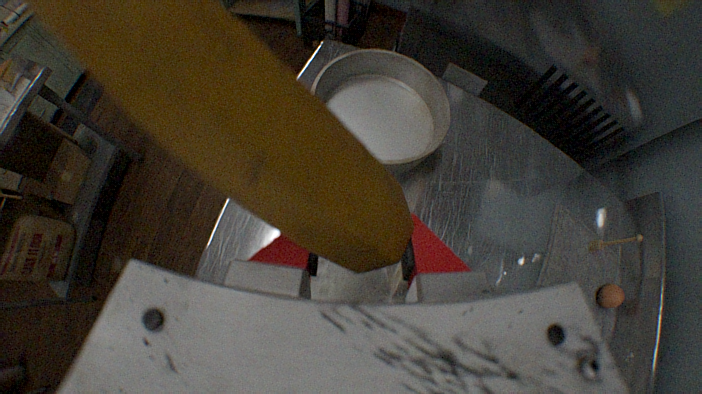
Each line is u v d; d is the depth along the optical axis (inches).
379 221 2.36
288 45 58.63
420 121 12.90
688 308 5.14
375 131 12.62
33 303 20.21
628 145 11.03
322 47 14.24
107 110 53.23
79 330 34.67
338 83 13.25
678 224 7.21
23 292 34.12
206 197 47.24
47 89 17.93
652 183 10.06
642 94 7.47
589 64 8.98
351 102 13.05
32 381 26.15
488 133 13.03
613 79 8.41
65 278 29.22
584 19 6.99
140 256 42.83
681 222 7.02
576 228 11.46
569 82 11.21
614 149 12.45
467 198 11.92
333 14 49.13
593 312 9.80
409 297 2.97
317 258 3.40
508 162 12.59
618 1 5.00
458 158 12.48
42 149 27.30
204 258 10.69
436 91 11.58
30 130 23.47
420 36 15.24
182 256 43.71
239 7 55.86
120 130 51.20
